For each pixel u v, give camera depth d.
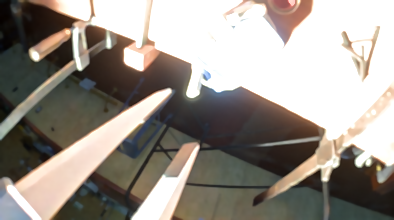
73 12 0.519
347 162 1.861
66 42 2.246
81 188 3.566
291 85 0.438
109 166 1.972
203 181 2.160
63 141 1.971
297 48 0.377
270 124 1.937
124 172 1.981
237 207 2.029
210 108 2.092
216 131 2.298
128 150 1.747
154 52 0.532
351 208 2.276
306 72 0.402
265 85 0.466
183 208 1.889
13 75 2.300
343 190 2.206
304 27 0.343
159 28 0.466
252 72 0.360
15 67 2.412
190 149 0.132
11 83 2.196
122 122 0.084
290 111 1.745
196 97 2.061
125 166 2.030
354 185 2.062
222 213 1.945
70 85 2.538
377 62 0.310
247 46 0.297
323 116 0.454
